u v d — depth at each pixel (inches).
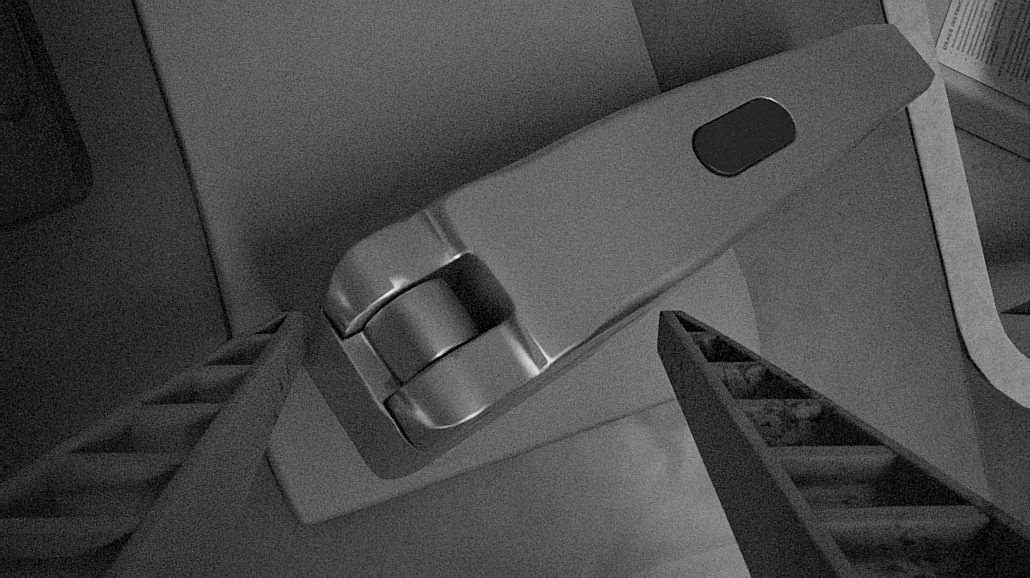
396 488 10.11
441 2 10.82
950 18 24.92
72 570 3.77
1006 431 50.48
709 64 11.39
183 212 10.40
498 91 10.88
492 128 10.83
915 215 11.73
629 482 11.05
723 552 11.20
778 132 7.73
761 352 11.36
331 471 9.80
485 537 10.78
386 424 6.16
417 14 10.77
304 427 9.63
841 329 11.53
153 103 10.39
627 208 6.78
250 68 10.47
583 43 11.05
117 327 10.25
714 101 7.61
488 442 10.15
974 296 13.53
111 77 10.33
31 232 10.15
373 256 6.04
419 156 10.66
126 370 10.25
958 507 3.96
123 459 4.33
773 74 8.08
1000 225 27.49
